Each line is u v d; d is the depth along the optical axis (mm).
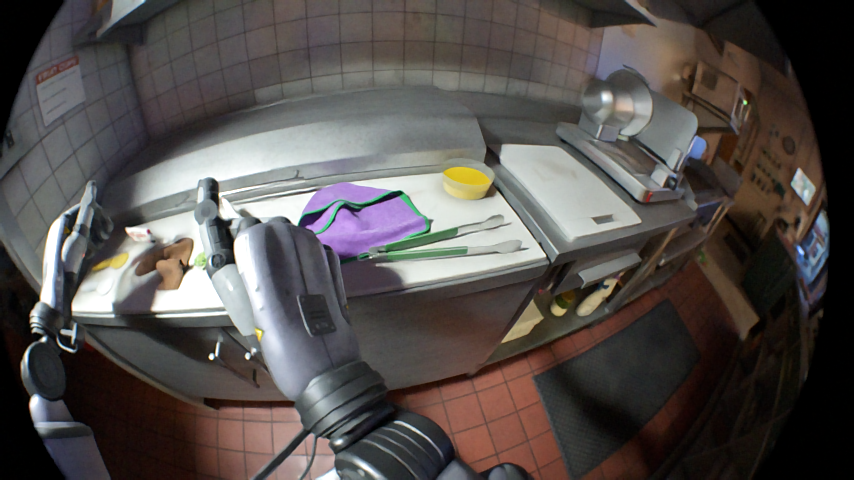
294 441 153
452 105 639
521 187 559
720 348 860
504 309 506
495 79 857
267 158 491
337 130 527
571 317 1063
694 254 1338
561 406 910
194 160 462
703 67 643
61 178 199
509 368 1089
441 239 421
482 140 577
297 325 201
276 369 179
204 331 345
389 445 158
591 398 910
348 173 546
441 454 165
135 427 554
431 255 387
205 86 606
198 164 462
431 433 178
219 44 526
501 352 960
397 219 454
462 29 699
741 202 1916
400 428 180
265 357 184
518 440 827
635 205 551
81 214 173
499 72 837
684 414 657
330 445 163
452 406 967
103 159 378
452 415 937
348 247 399
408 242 398
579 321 1044
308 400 172
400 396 1001
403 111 576
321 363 196
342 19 607
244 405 876
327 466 741
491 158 659
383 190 494
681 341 1017
